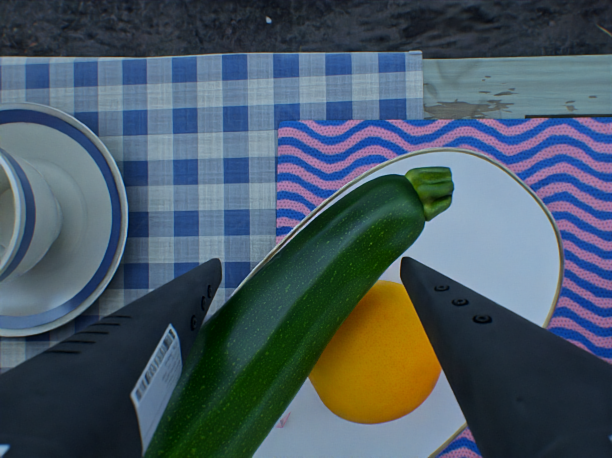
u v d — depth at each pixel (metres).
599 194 0.233
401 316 0.177
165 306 0.117
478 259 0.225
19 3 1.088
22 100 0.264
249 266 0.249
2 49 1.089
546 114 0.238
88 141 0.244
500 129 0.239
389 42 1.007
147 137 0.257
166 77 0.257
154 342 0.100
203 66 0.255
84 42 1.071
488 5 0.990
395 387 0.169
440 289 0.128
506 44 0.984
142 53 1.058
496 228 0.222
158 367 0.097
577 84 0.237
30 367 0.085
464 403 0.098
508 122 0.239
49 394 0.076
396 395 0.170
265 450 0.229
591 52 0.968
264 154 0.250
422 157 0.219
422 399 0.179
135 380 0.087
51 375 0.082
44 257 0.256
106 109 0.259
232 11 1.041
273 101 0.251
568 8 0.975
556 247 0.212
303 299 0.144
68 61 0.262
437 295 0.126
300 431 0.231
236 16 1.040
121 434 0.078
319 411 0.232
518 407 0.077
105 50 1.066
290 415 0.232
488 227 0.223
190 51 1.047
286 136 0.249
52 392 0.076
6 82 0.265
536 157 0.237
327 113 0.248
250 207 0.250
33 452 0.063
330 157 0.246
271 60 0.252
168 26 1.054
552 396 0.075
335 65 0.248
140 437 0.087
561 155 0.236
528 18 0.982
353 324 0.176
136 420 0.085
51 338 0.258
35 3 1.085
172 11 1.054
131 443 0.083
